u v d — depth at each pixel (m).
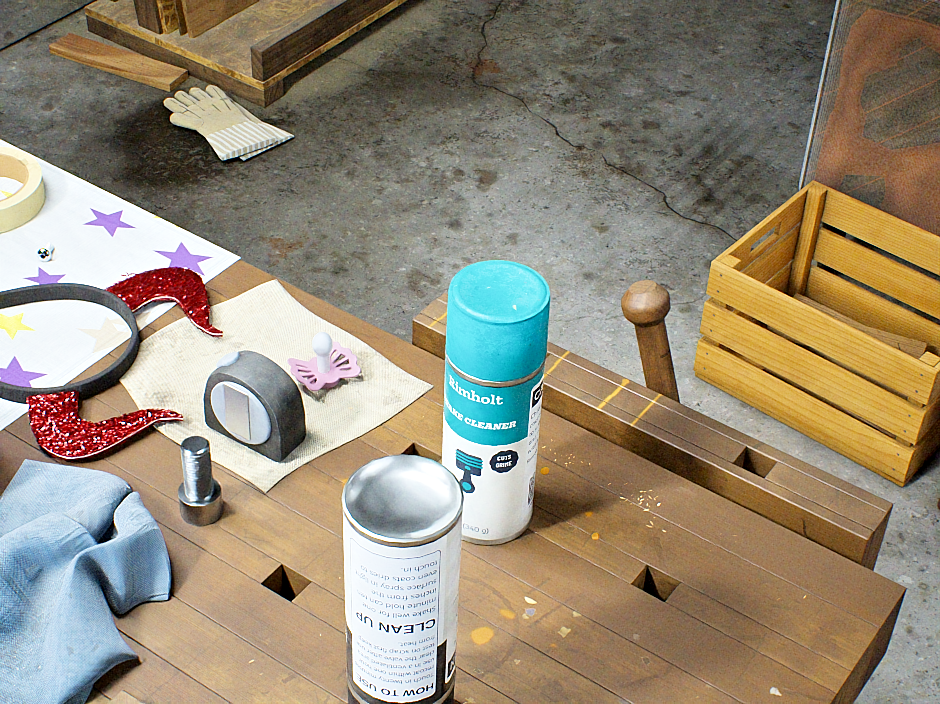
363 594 0.871
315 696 1.000
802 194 2.569
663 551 1.103
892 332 2.636
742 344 2.465
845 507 1.141
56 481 1.131
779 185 3.007
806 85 3.287
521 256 2.812
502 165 3.027
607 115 3.174
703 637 1.046
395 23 3.426
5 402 1.194
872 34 2.420
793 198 2.558
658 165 3.044
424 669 0.907
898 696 2.108
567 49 3.367
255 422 1.133
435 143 3.077
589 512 1.129
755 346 2.449
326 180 2.970
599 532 1.114
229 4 3.289
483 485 1.064
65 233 1.356
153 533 1.051
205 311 1.263
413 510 0.860
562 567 1.089
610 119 3.163
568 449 1.177
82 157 3.000
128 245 1.346
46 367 1.225
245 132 3.026
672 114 3.185
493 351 0.987
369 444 1.174
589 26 3.444
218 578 1.071
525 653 1.031
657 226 2.894
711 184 3.002
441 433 1.185
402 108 3.168
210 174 2.972
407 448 1.173
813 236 2.626
